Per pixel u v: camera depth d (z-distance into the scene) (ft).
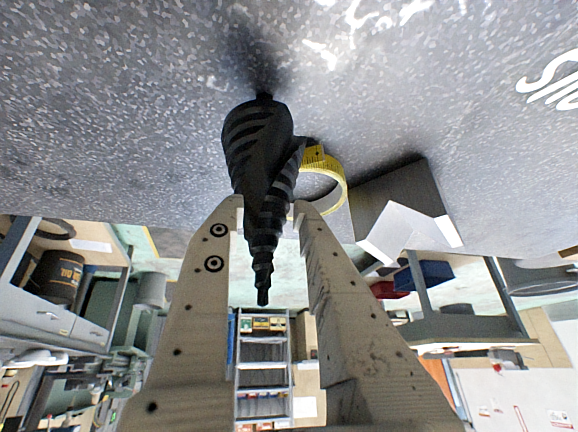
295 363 15.583
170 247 8.210
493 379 20.491
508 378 19.539
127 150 0.561
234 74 0.427
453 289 13.753
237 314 16.869
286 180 0.347
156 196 0.706
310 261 0.291
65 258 6.604
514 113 0.509
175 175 0.635
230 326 16.023
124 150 0.561
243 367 14.407
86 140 0.535
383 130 0.535
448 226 0.571
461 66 0.426
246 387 15.078
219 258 0.245
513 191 0.735
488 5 0.358
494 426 20.175
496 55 0.414
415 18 0.367
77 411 9.577
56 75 0.421
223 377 0.180
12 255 3.238
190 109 0.480
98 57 0.399
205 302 0.217
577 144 0.588
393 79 0.441
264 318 15.896
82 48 0.388
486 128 0.538
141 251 8.492
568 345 16.482
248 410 14.793
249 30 0.373
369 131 0.536
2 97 0.453
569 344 16.443
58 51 0.391
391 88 0.455
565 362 16.681
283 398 15.259
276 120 0.366
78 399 10.408
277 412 15.127
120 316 9.880
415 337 6.649
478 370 21.619
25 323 3.673
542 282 5.675
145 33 0.373
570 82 0.460
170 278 10.869
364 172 0.646
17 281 6.806
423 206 0.563
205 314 0.211
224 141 0.382
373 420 0.169
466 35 0.388
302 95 0.463
